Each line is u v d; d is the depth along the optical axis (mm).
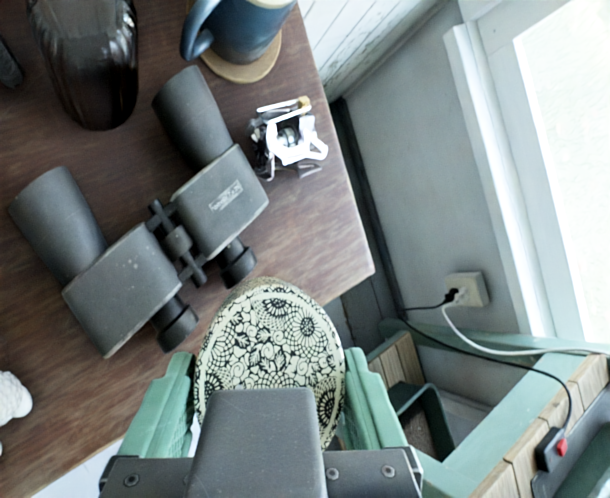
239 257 320
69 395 295
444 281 1235
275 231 373
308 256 387
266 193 372
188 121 303
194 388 180
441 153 1094
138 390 315
